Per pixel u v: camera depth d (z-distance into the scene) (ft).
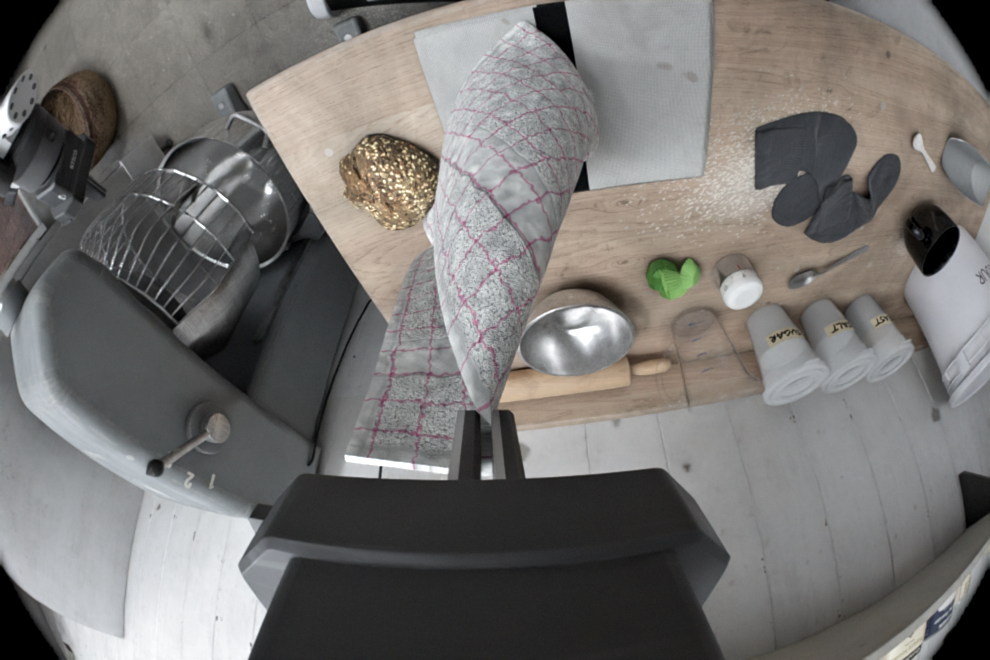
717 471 1.829
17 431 1.238
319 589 0.176
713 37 0.818
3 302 0.609
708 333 1.996
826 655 0.702
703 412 2.071
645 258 1.574
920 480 1.228
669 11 0.776
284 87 0.964
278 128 1.079
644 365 2.073
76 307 0.867
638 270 1.631
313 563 0.194
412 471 2.302
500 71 0.803
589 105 0.842
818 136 0.997
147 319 1.250
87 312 0.923
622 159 1.202
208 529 2.271
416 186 1.189
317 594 0.172
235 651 1.591
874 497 1.350
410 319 0.769
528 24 0.841
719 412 2.039
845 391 1.814
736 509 1.663
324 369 2.782
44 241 1.714
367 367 2.962
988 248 0.976
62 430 0.980
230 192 2.893
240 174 2.916
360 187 1.179
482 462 0.453
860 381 1.806
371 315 3.352
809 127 0.969
